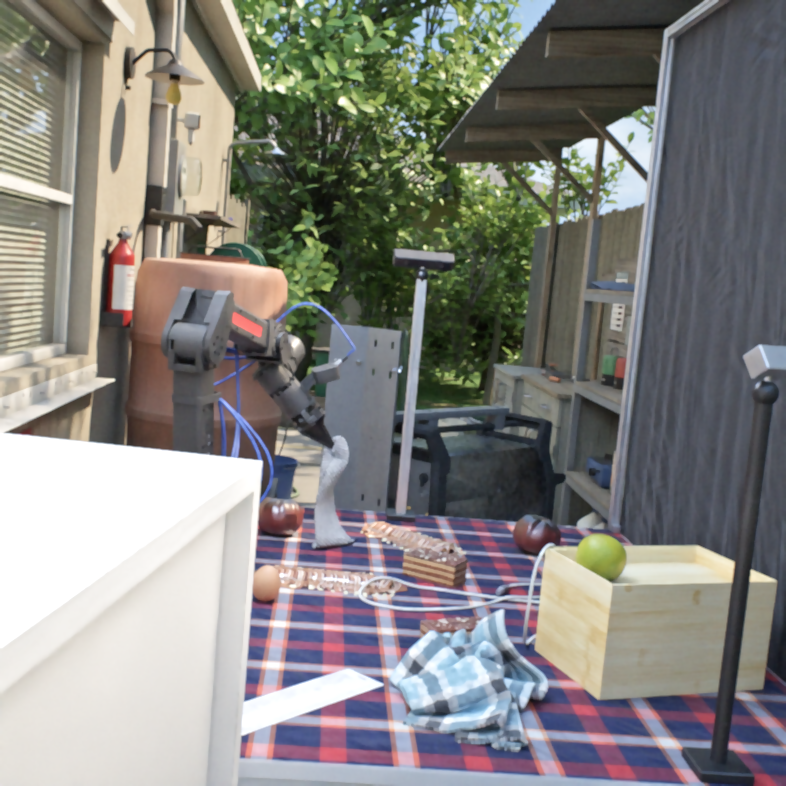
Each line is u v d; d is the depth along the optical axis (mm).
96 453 710
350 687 1250
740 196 1702
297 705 1184
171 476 656
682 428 1880
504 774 1063
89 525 521
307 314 10003
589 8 3452
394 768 1054
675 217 2026
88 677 489
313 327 10767
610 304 5842
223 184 6662
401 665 1270
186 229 5219
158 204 4110
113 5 3040
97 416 3568
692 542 1789
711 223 1822
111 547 485
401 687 1227
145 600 563
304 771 1049
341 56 9313
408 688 1186
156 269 3638
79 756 488
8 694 405
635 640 1286
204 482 647
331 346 2932
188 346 1552
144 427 3691
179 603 629
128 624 539
